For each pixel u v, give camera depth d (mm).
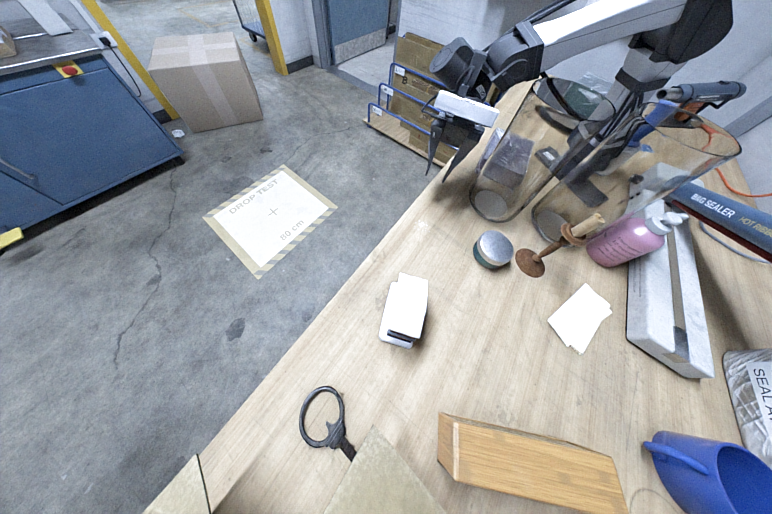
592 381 362
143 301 1079
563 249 505
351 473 203
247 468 279
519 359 372
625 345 398
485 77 416
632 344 400
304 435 292
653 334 367
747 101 878
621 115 447
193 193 1468
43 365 915
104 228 1279
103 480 757
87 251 1196
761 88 856
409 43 1648
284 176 1616
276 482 275
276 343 1023
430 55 1605
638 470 306
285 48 2333
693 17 315
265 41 2982
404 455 297
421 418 320
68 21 1173
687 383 371
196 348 988
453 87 412
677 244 479
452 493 281
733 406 357
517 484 239
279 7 2095
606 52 1181
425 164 1813
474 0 1396
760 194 657
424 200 557
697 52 351
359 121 2088
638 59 403
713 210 406
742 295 474
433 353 367
